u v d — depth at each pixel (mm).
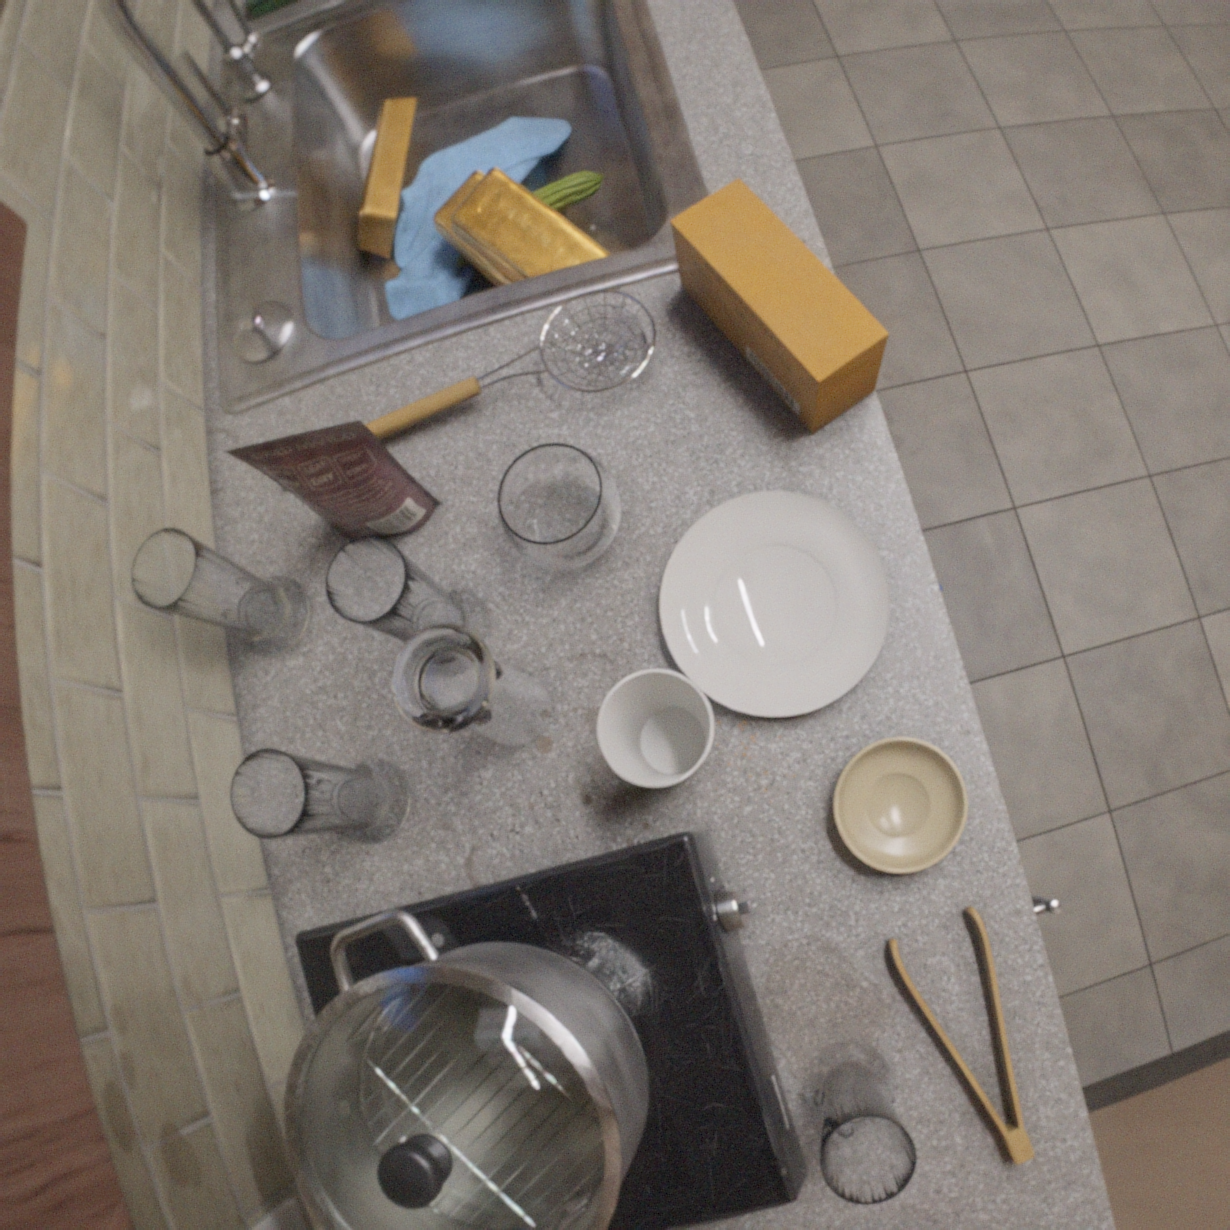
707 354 751
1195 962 1562
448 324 747
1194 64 1849
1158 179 1790
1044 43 1839
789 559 722
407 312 926
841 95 1796
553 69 978
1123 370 1717
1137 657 1637
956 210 1758
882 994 683
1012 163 1781
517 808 696
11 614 123
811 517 717
